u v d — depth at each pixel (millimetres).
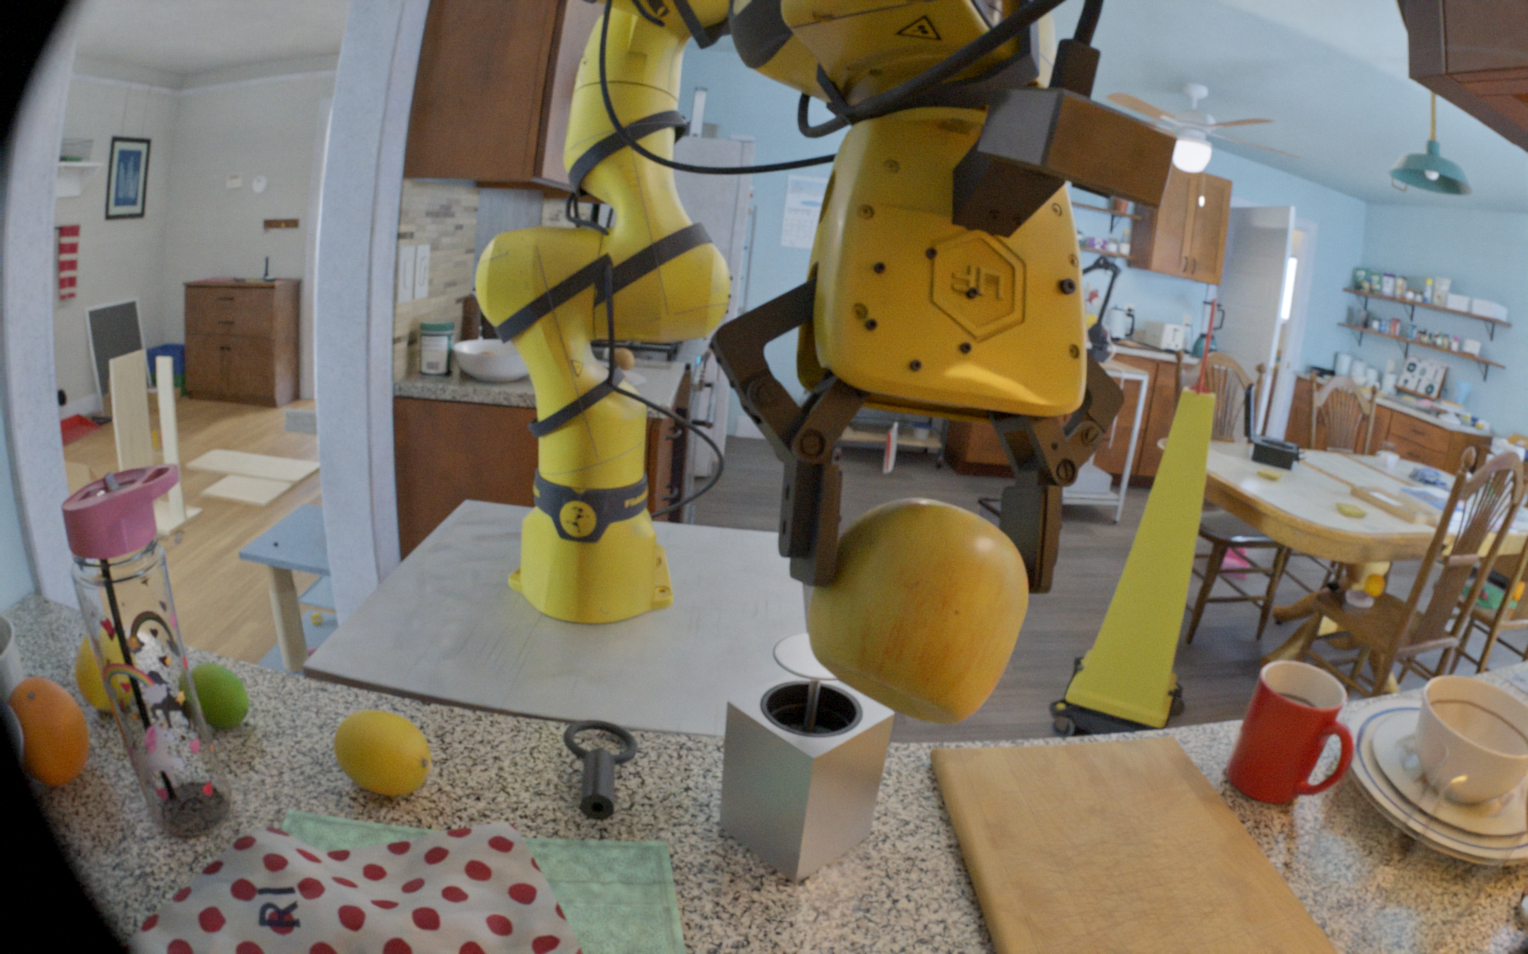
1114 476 4855
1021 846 440
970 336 257
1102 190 192
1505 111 150
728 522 3517
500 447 1595
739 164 3653
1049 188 236
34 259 432
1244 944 337
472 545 883
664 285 697
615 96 673
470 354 1563
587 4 1578
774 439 261
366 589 1496
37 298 448
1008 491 299
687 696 653
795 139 4594
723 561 950
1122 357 4552
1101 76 3741
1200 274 4756
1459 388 3980
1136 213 4897
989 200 244
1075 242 276
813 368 287
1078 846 440
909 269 251
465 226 1870
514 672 641
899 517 257
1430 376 4368
